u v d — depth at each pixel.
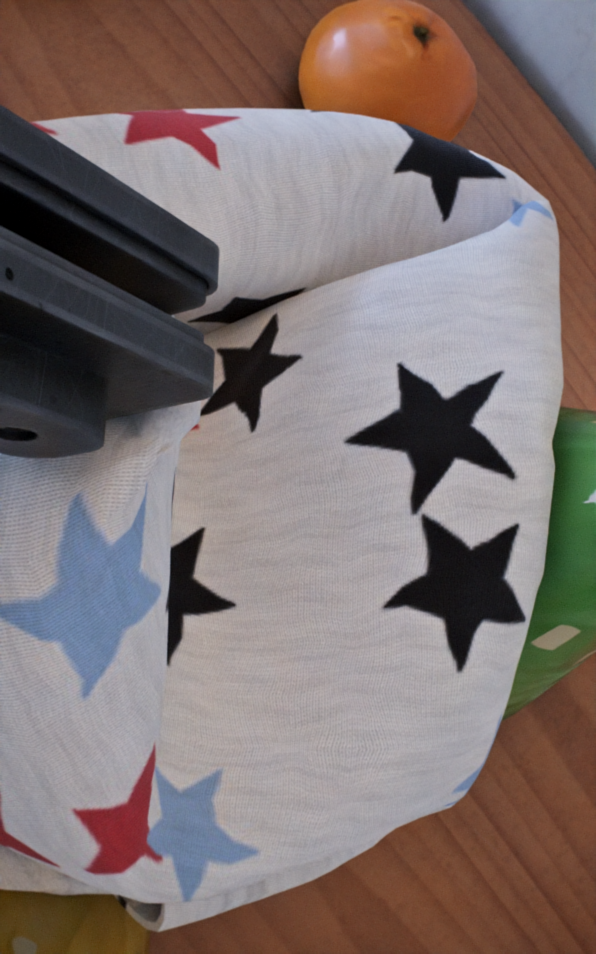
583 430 0.199
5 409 0.095
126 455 0.122
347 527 0.191
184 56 0.308
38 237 0.097
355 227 0.222
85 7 0.301
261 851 0.168
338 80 0.283
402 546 0.187
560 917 0.286
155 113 0.205
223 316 0.236
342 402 0.201
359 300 0.210
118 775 0.142
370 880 0.270
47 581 0.124
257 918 0.258
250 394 0.218
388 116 0.284
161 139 0.196
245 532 0.203
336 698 0.179
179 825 0.165
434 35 0.279
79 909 0.193
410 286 0.206
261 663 0.186
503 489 0.187
